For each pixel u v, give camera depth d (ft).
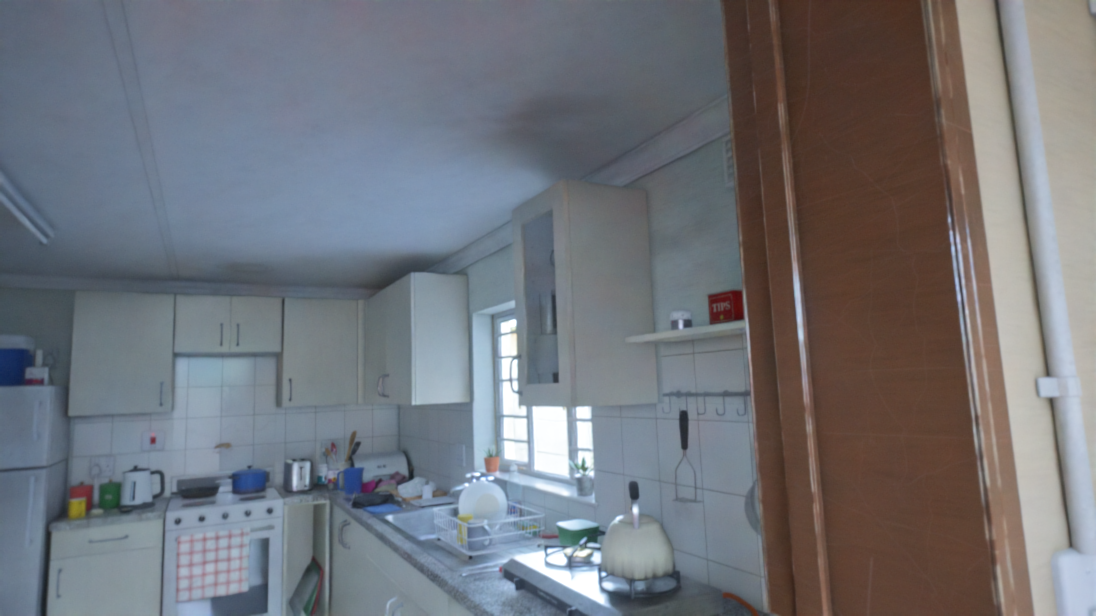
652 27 4.586
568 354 6.312
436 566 7.172
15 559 10.204
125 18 4.249
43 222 8.681
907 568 1.779
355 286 15.106
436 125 6.138
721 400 5.894
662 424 6.640
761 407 2.261
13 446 10.375
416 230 10.090
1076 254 2.030
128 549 11.147
